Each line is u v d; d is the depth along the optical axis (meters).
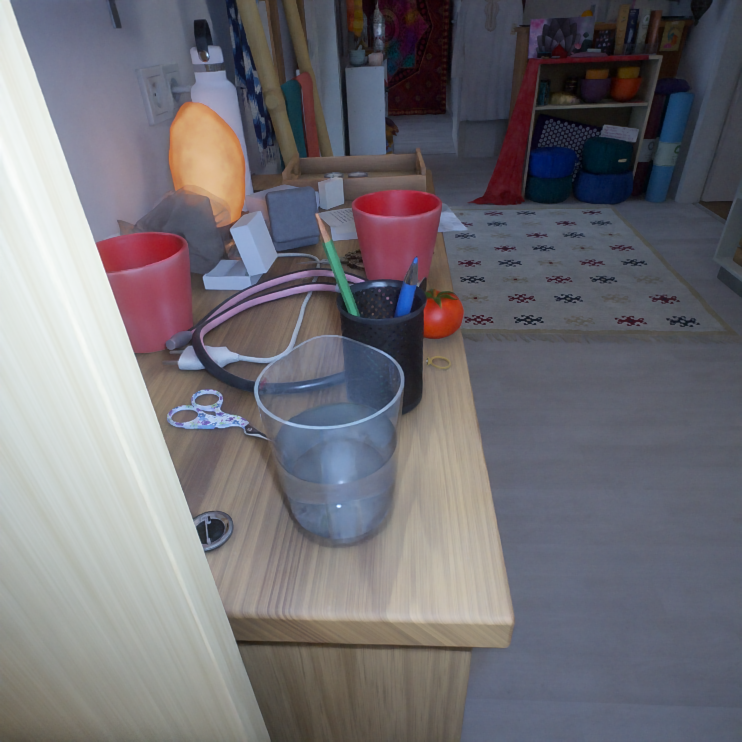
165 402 0.461
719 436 1.670
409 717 0.386
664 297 2.471
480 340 2.223
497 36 4.421
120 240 0.543
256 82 1.269
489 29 4.390
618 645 1.136
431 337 0.518
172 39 0.986
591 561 1.311
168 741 0.292
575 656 1.120
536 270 2.789
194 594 0.215
